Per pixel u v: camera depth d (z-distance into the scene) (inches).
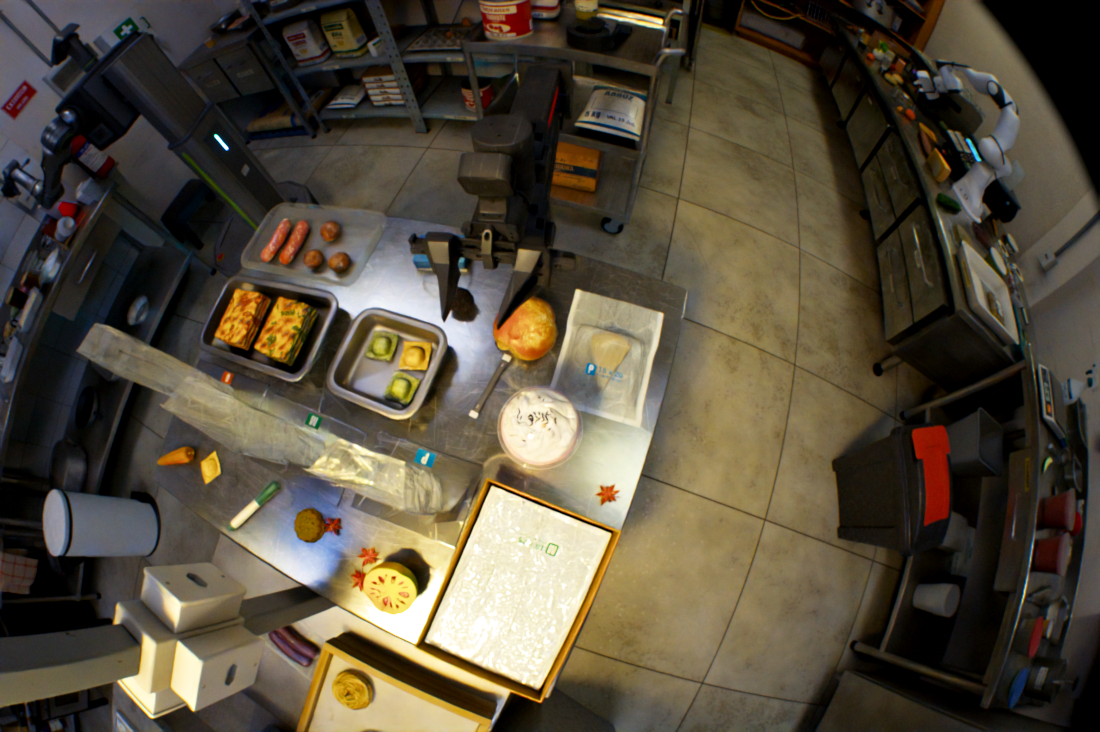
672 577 50.82
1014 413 26.16
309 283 28.86
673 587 50.51
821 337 52.79
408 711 28.84
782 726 41.67
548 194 21.55
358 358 26.60
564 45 32.06
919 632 32.29
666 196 62.28
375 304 27.38
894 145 32.00
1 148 24.70
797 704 42.03
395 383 25.17
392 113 70.25
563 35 32.65
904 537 30.24
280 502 25.67
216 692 13.37
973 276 23.47
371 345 26.45
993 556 26.11
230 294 29.39
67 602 59.08
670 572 51.02
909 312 34.47
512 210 14.74
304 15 54.54
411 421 25.22
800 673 43.28
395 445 24.92
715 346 55.91
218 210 81.81
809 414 51.16
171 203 72.28
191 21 46.71
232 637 15.39
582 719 43.64
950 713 14.38
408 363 25.58
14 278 42.39
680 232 60.46
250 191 51.14
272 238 29.21
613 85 45.92
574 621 21.07
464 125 73.21
